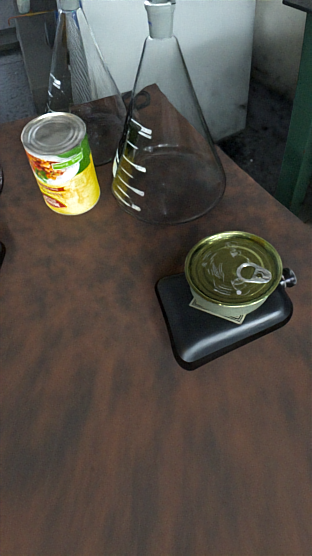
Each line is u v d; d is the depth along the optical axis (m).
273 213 0.349
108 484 0.155
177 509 0.151
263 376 0.181
